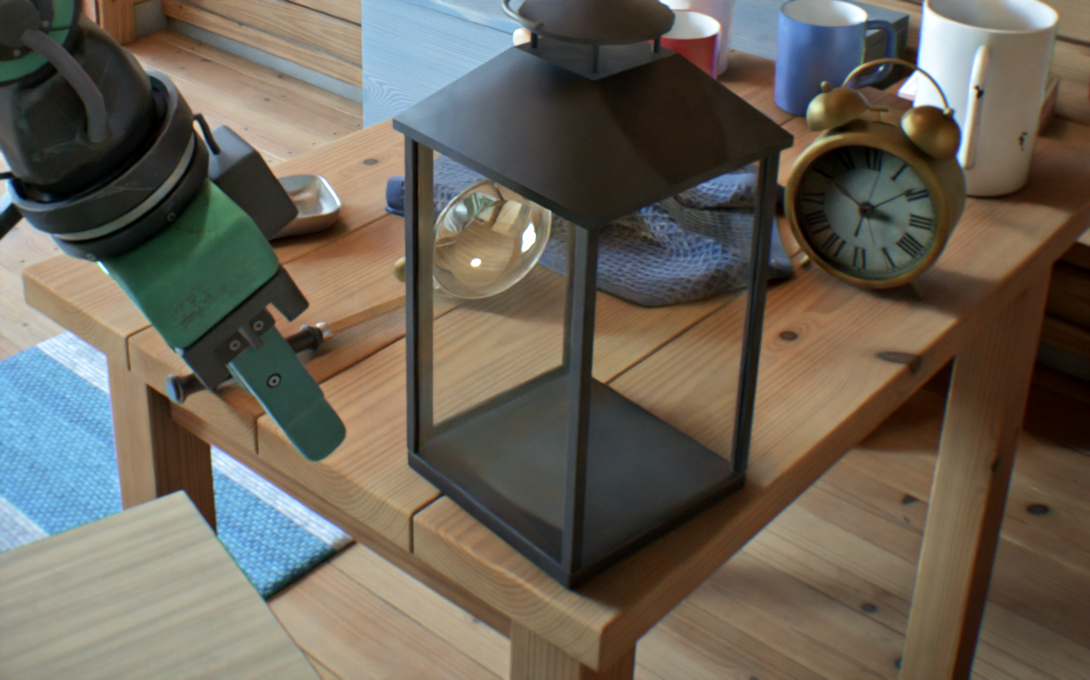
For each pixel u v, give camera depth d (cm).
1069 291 206.8
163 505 93.6
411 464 85.0
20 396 205.7
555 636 75.3
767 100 136.7
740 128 73.6
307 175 117.7
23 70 46.3
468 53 212.5
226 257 49.0
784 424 88.9
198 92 312.5
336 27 306.1
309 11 311.9
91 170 48.8
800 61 130.6
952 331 99.4
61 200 49.2
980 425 130.1
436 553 80.6
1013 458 134.0
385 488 83.5
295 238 111.8
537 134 71.0
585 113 69.9
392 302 100.8
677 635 162.4
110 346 100.7
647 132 70.6
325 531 178.7
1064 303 207.8
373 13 224.7
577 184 68.0
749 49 194.1
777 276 104.9
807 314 100.9
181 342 49.2
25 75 46.8
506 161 71.2
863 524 179.8
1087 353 205.8
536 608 75.8
